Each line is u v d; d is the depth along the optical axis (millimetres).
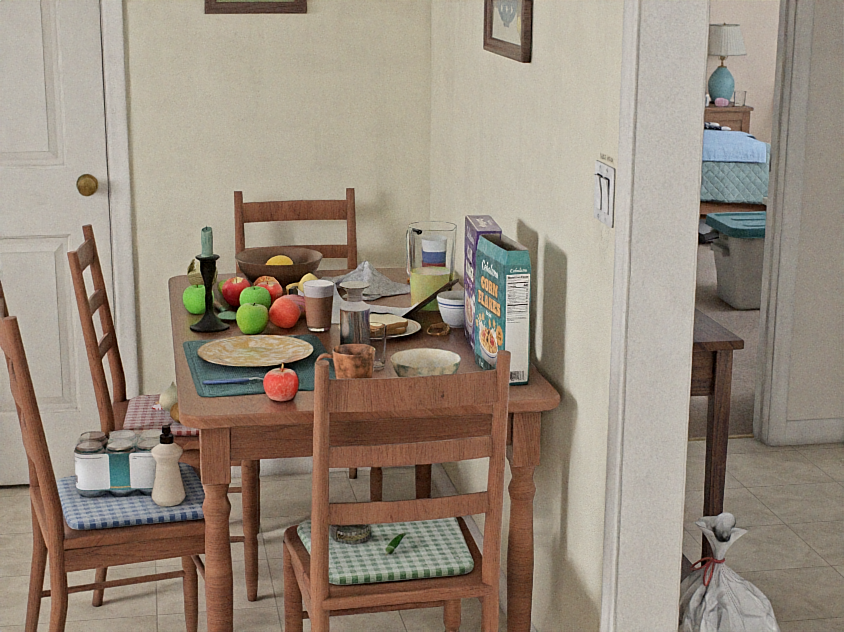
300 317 3716
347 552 3039
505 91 3643
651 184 2708
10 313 4536
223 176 4548
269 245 4625
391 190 4651
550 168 3263
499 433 2824
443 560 3003
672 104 2678
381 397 2735
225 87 4484
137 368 4633
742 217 7061
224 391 3131
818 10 4756
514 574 3237
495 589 2946
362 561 2996
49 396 4620
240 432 3051
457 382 2761
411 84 4581
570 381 3173
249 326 3559
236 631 3723
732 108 9701
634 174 2700
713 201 8168
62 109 4419
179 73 4449
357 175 4621
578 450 3134
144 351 4637
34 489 3430
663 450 2843
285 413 3007
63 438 4659
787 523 4424
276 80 4505
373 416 3040
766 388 5080
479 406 3076
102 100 4429
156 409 3942
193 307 3752
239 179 4559
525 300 3150
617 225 2765
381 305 3873
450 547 3067
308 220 4628
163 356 4651
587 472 3074
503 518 3848
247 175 4560
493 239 3301
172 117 4477
